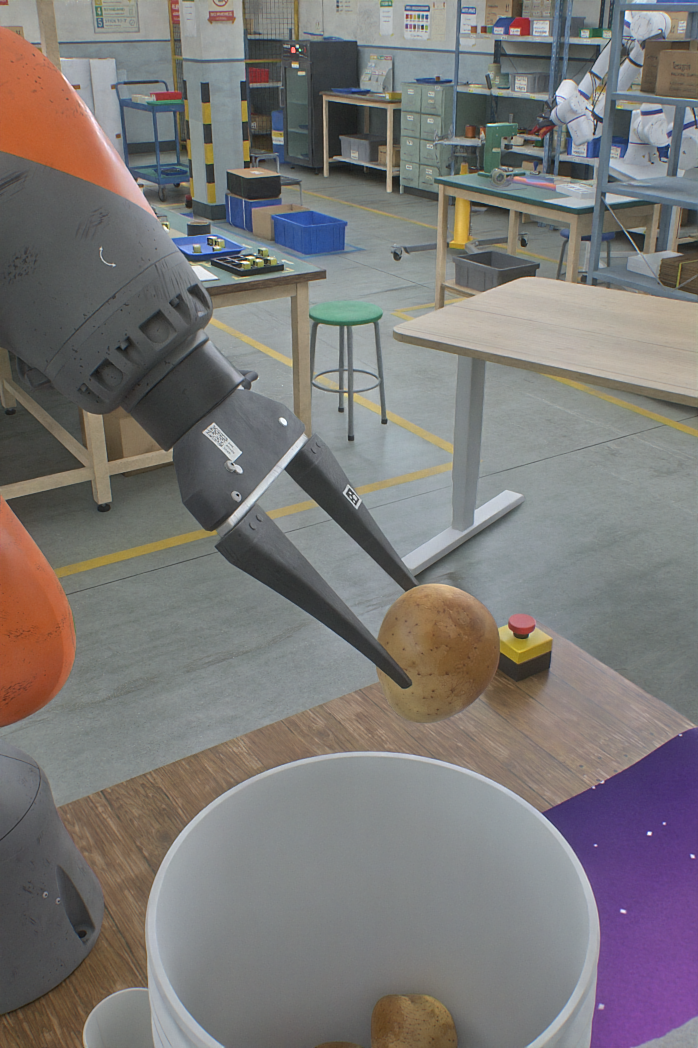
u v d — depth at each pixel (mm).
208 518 537
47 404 4661
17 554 936
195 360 563
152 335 542
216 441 558
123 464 3659
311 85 10253
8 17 10884
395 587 3210
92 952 1105
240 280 3605
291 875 872
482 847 836
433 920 897
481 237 7879
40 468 4027
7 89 515
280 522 3609
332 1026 962
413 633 589
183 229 4400
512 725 1448
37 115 520
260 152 8605
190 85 8225
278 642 2937
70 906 1106
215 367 569
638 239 7803
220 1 7858
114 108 11170
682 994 1054
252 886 850
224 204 8501
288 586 552
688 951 1101
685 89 4150
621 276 4688
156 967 657
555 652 1609
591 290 3271
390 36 9987
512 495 3704
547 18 7666
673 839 1247
